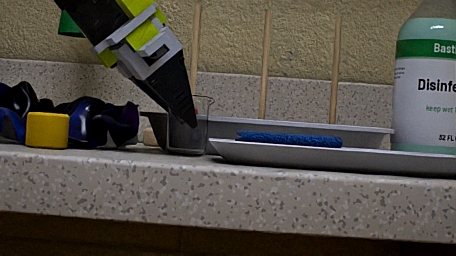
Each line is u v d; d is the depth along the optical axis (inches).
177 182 20.65
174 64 26.11
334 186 20.60
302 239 45.67
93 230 45.82
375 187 20.59
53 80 45.22
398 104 33.34
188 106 27.20
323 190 20.60
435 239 20.55
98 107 27.78
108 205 20.66
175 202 20.64
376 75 45.75
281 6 45.88
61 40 46.00
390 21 45.79
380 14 45.80
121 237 45.79
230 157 23.02
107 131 27.92
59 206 20.68
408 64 32.95
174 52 25.93
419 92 32.54
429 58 32.40
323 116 45.01
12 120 26.75
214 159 26.24
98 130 27.92
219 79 45.11
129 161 20.75
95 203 20.67
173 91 26.63
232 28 45.89
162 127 30.66
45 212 20.68
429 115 32.32
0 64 45.27
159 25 26.54
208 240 45.73
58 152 22.49
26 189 20.69
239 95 45.08
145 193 20.65
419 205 20.56
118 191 20.66
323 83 45.03
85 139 26.54
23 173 20.70
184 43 45.91
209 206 20.63
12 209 20.69
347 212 20.58
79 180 20.68
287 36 45.85
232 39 45.88
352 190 20.59
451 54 32.28
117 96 45.16
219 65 45.87
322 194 20.60
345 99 45.01
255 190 20.62
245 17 45.89
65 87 45.21
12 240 45.87
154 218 20.64
